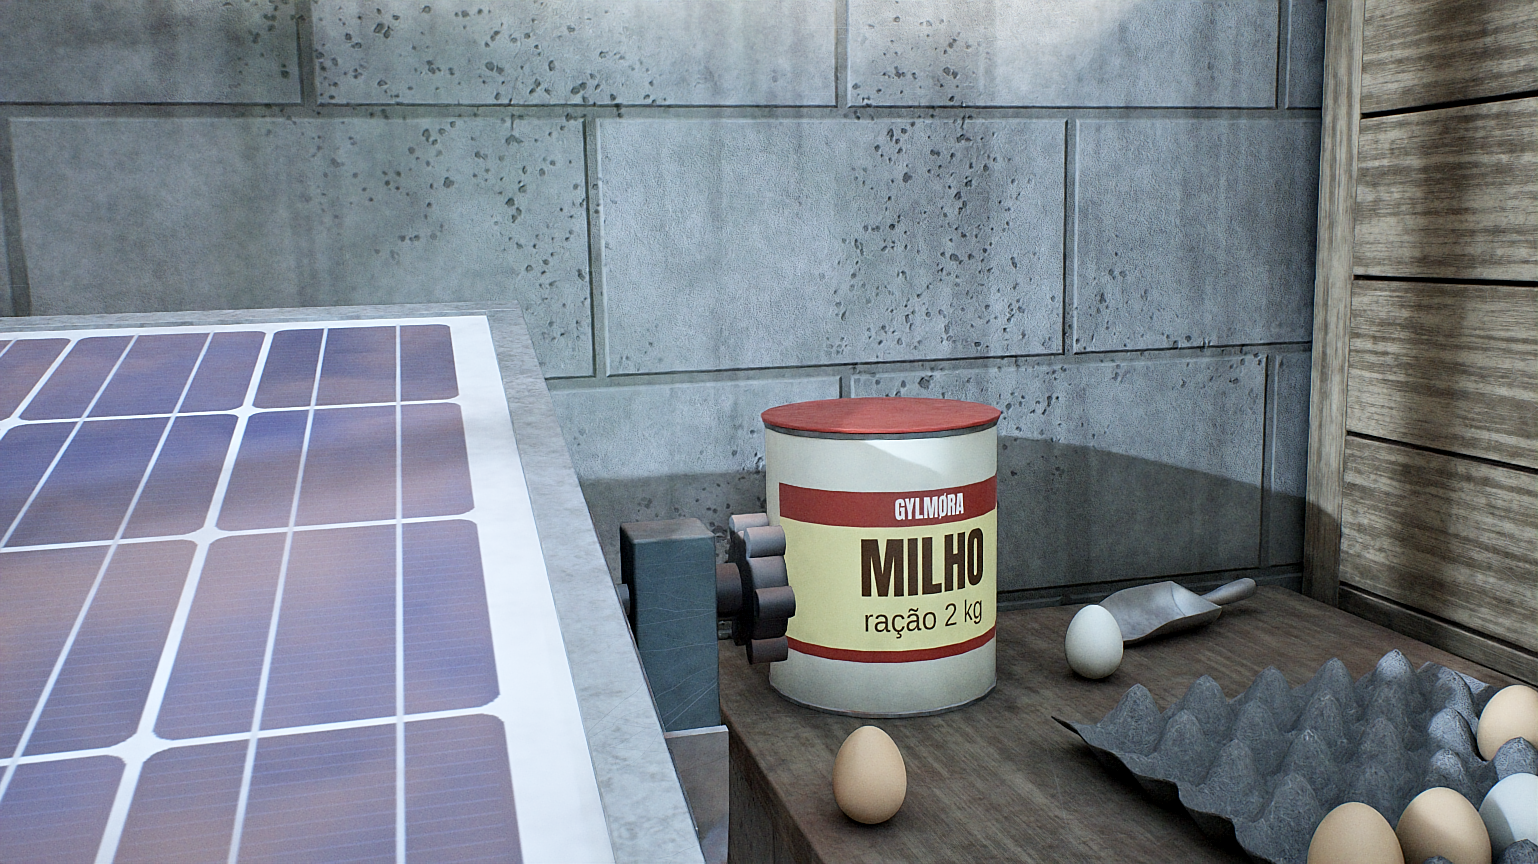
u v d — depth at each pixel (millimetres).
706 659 563
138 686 411
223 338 762
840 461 898
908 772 826
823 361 1101
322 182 980
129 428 621
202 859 335
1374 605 1143
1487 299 1002
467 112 999
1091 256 1150
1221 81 1158
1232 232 1182
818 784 811
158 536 512
